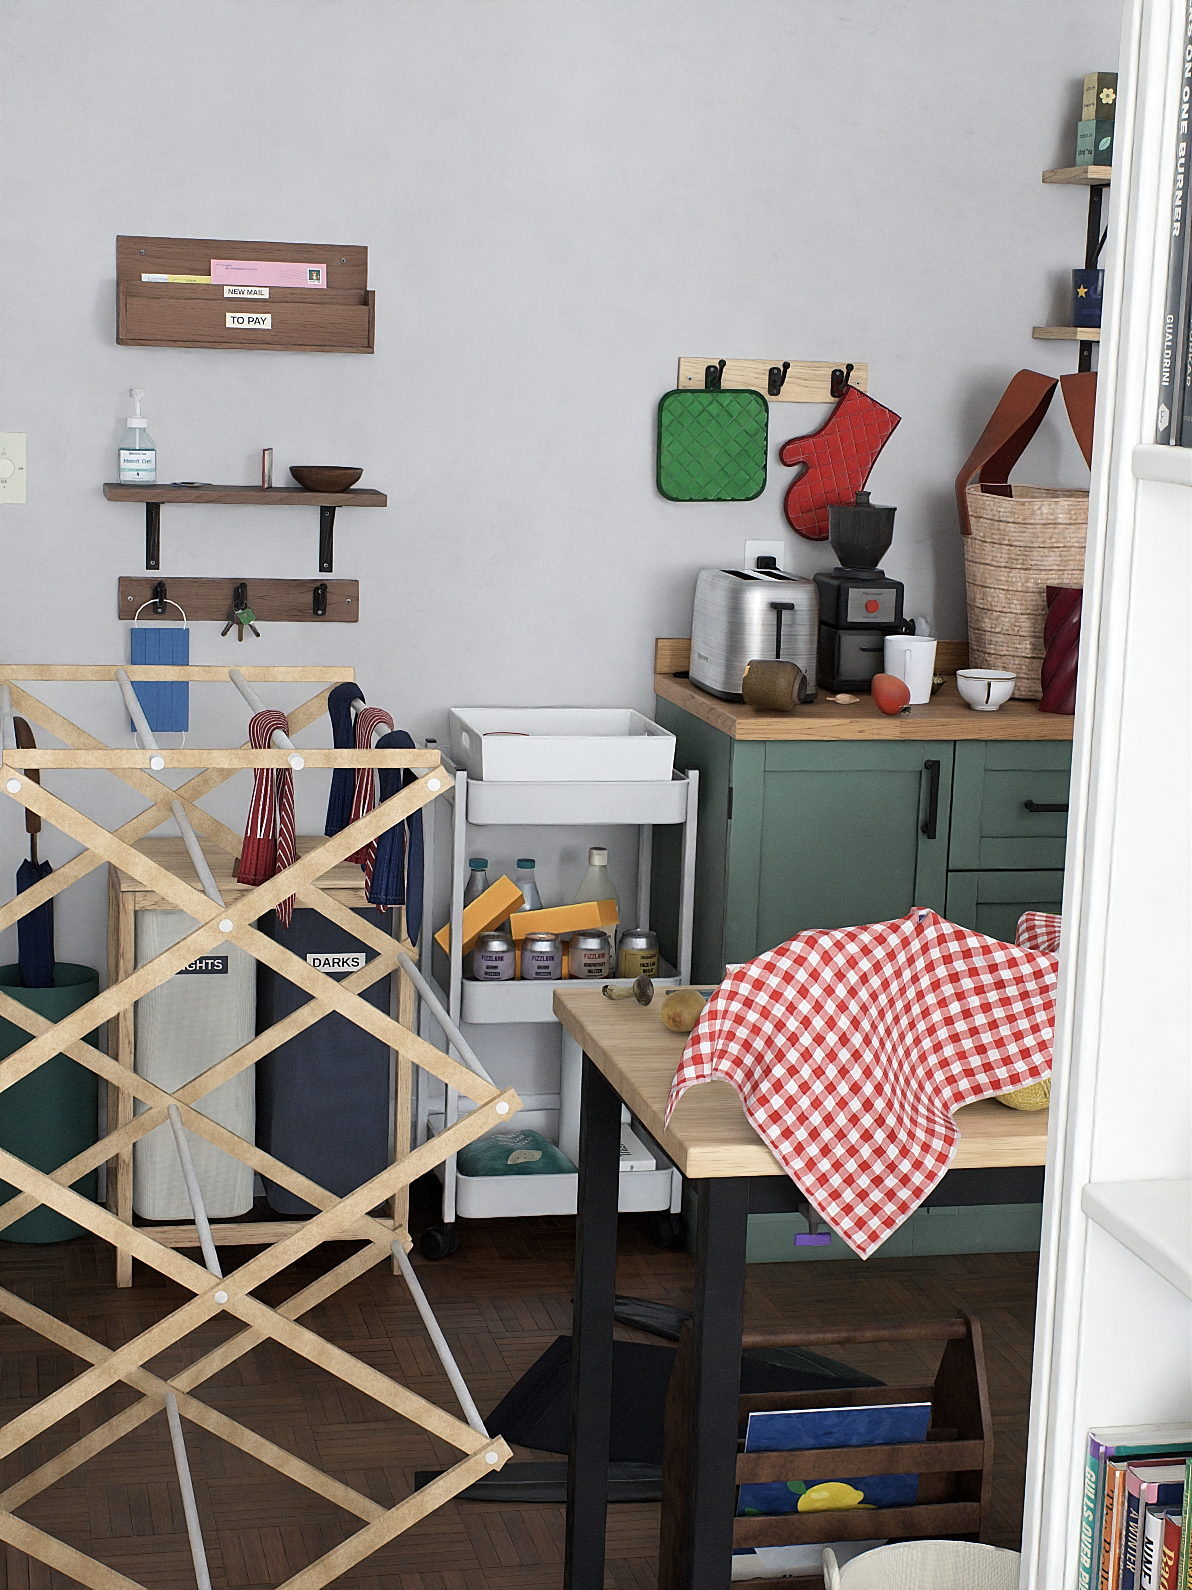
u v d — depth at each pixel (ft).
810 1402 10.558
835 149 15.047
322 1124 13.967
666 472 15.028
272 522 14.720
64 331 14.308
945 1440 10.413
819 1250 14.565
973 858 14.141
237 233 14.416
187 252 14.351
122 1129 10.683
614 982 14.220
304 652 14.881
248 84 14.297
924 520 15.535
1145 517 4.145
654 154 14.831
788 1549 10.208
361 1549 8.927
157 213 14.308
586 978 14.350
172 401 14.493
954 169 15.216
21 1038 14.202
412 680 15.041
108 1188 14.640
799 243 15.094
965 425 15.491
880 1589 9.755
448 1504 11.445
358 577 14.875
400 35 14.425
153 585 14.587
